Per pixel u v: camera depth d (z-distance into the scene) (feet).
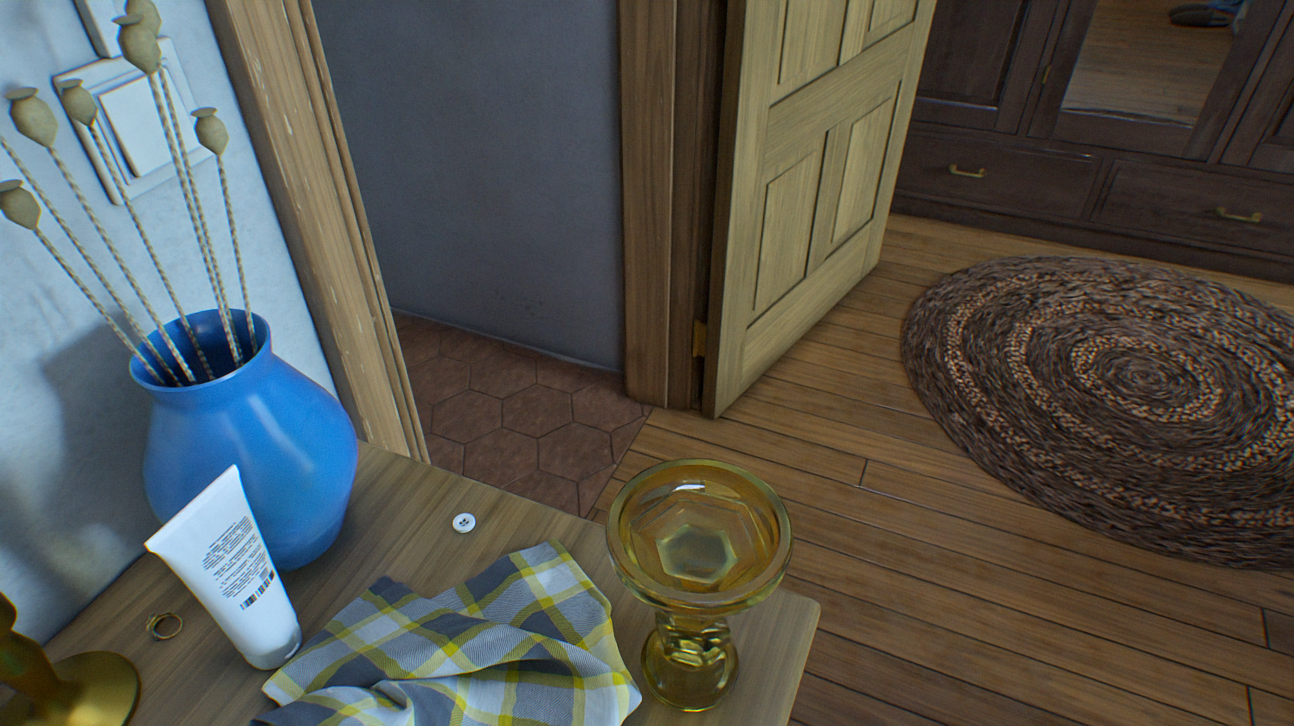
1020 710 4.619
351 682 1.569
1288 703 4.616
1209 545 5.455
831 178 6.318
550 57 5.420
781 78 5.048
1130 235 8.095
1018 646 4.926
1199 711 4.592
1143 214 7.856
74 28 1.510
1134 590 5.211
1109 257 8.211
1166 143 7.416
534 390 6.838
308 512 1.712
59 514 1.735
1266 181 7.274
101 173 1.611
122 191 1.507
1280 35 6.607
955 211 8.693
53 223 1.566
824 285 7.197
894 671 4.818
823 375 6.906
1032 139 7.872
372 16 5.827
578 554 1.923
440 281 7.279
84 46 1.535
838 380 6.852
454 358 7.192
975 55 7.638
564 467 6.148
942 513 5.731
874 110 6.462
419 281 7.402
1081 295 7.701
